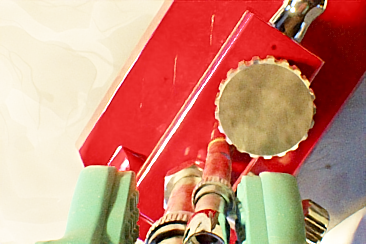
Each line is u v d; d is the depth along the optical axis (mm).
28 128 246
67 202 251
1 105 245
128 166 213
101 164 226
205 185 136
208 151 169
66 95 242
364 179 239
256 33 170
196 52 215
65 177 249
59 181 249
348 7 207
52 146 247
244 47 171
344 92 213
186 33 214
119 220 114
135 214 129
